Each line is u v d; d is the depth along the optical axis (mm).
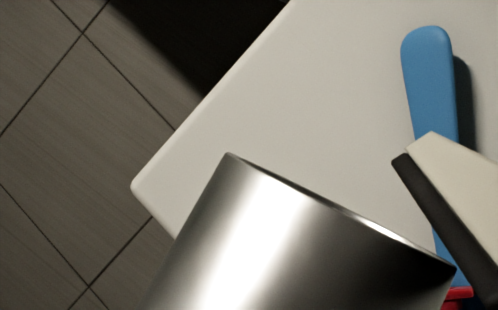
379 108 341
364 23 341
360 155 344
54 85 1378
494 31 324
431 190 70
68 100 1370
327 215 64
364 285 64
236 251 66
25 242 1408
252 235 65
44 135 1388
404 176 76
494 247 52
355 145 345
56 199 1384
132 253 1339
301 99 352
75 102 1365
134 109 1329
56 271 1390
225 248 66
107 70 1343
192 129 369
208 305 65
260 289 64
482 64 326
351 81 344
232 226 67
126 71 1331
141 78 1323
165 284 70
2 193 1421
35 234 1401
